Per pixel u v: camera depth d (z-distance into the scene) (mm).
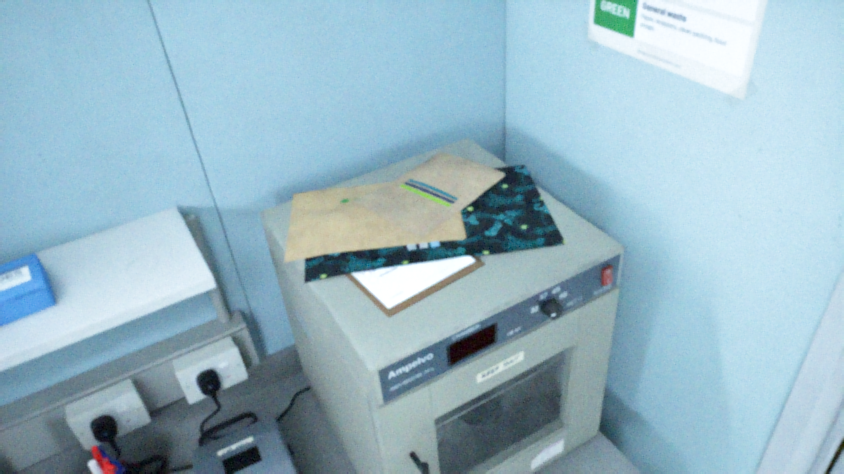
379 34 1101
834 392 917
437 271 900
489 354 884
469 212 1011
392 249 943
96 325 860
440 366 839
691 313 1071
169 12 916
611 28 993
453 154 1158
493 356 891
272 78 1044
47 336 841
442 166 1098
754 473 1081
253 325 1282
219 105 1021
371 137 1199
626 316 1231
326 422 1280
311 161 1159
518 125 1312
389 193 1056
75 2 852
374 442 913
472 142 1187
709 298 1023
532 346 929
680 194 995
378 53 1119
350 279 901
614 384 1355
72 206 984
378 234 972
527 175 1084
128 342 1155
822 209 798
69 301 893
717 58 849
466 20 1176
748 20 791
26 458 1108
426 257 922
